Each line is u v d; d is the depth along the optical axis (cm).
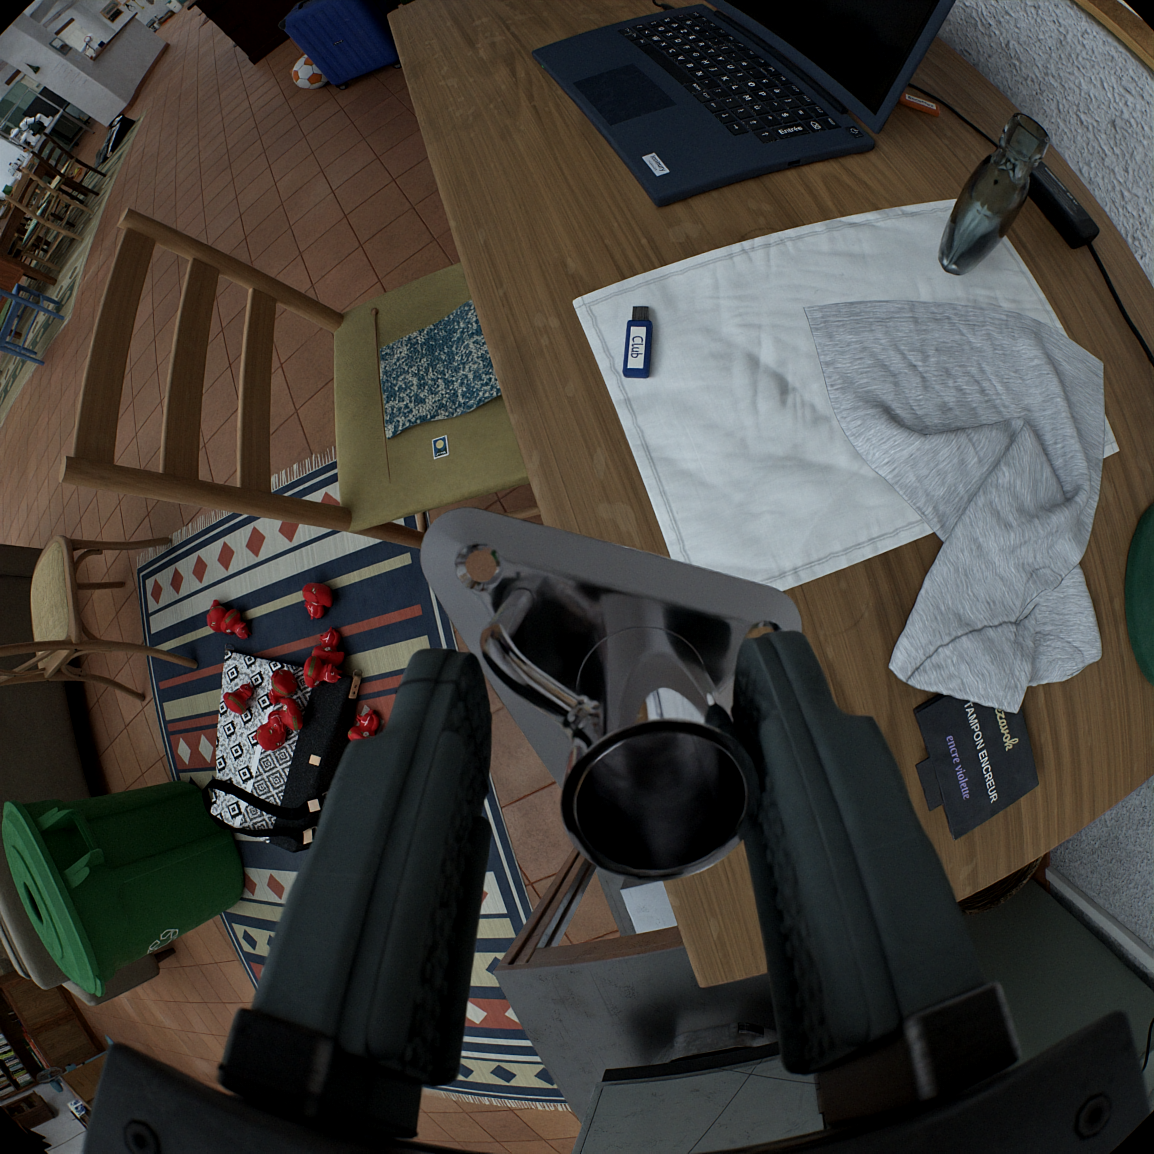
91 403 38.2
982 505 29.0
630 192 38.7
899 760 31.4
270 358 65.7
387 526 86.9
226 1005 137.6
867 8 21.2
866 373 33.3
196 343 52.7
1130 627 26.1
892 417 32.0
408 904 5.1
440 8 48.9
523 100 42.4
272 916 130.3
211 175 172.4
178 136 198.8
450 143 43.9
